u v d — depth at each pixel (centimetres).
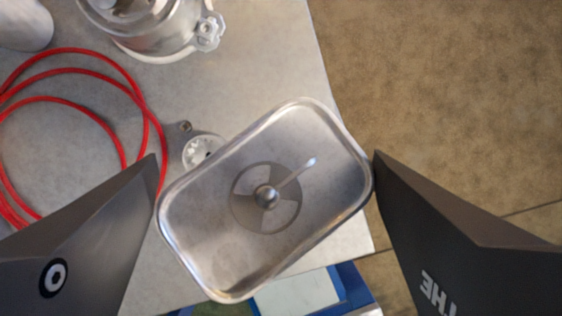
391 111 127.5
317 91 41.9
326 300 109.0
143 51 33.3
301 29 41.1
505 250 6.8
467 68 125.9
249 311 135.7
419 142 128.8
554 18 124.2
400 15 123.8
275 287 108.5
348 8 123.4
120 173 10.8
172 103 41.9
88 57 41.3
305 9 40.8
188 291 44.6
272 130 12.8
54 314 7.5
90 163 42.7
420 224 9.6
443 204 9.0
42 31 38.9
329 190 12.7
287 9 40.8
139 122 42.2
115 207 9.6
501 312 7.0
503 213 132.0
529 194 131.2
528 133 128.7
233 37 41.1
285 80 41.7
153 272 44.3
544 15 124.1
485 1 123.4
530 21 124.3
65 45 41.1
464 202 9.1
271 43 41.2
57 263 7.5
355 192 12.7
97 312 9.1
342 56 125.2
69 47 40.6
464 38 124.8
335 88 126.4
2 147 42.4
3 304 6.2
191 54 41.3
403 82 126.4
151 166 11.9
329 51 125.0
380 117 127.7
